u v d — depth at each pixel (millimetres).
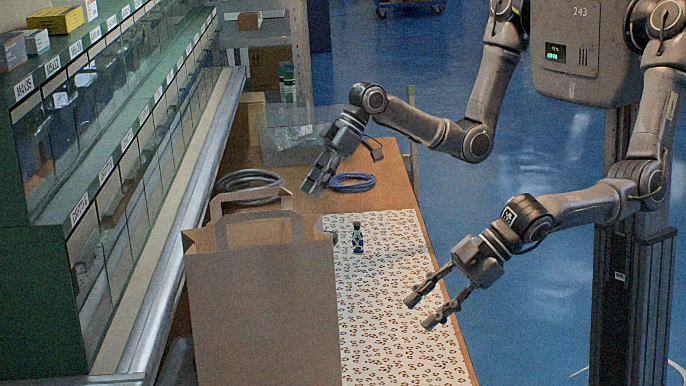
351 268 2072
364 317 1839
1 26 1355
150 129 1641
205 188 1801
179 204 1716
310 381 1389
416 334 1759
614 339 2241
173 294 1362
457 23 10704
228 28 3458
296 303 1344
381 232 2268
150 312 1297
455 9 11770
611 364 2271
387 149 2946
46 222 1068
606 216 1570
